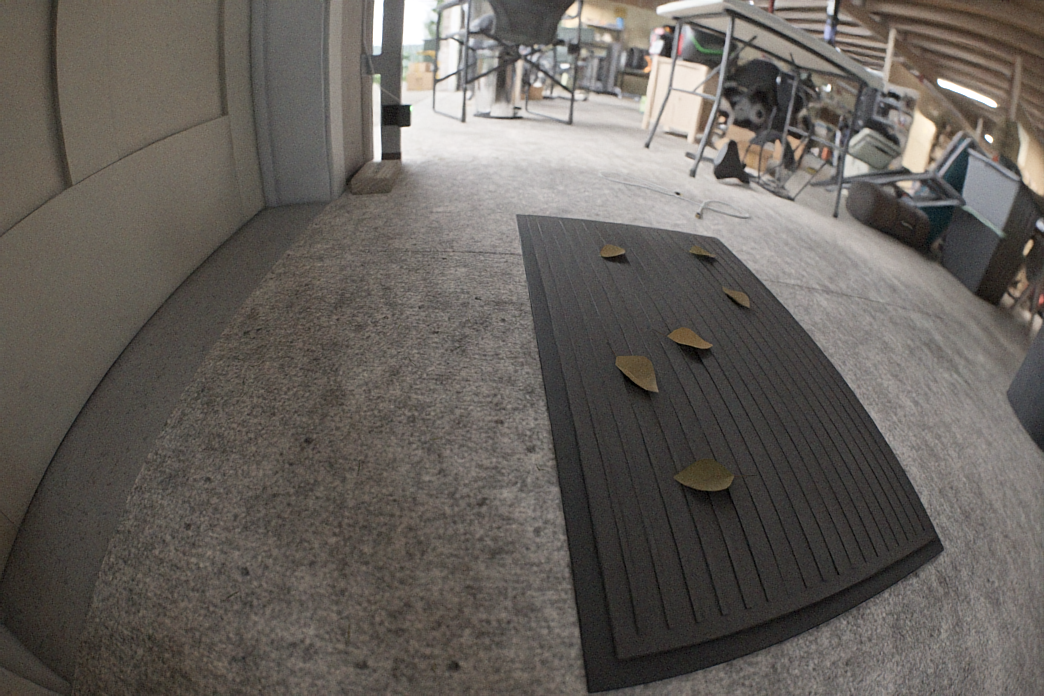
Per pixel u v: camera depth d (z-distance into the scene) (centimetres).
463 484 31.2
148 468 26.8
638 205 90.7
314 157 71.0
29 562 13.9
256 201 70.9
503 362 42.8
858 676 16.6
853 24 375.2
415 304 49.9
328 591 23.0
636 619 22.4
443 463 32.6
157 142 36.8
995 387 50.6
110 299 33.7
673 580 24.8
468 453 33.6
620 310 51.0
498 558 26.6
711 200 107.6
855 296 70.5
